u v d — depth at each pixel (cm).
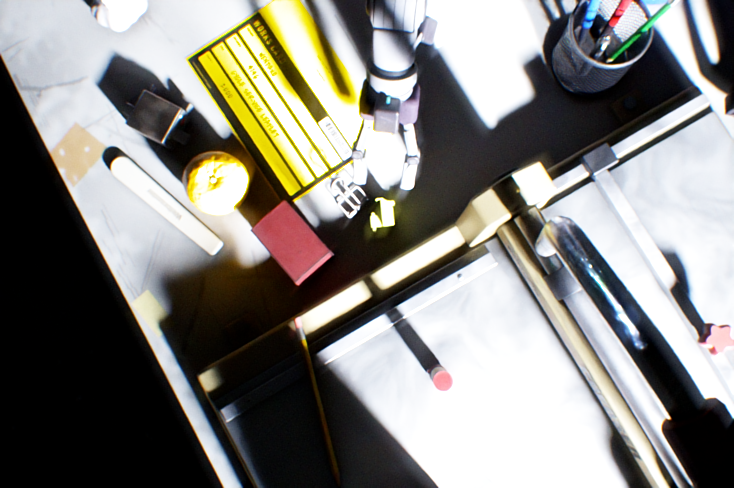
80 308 163.4
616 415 66.2
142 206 83.0
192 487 157.5
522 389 74.0
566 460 72.9
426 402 74.3
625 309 32.9
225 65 84.5
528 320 74.8
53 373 162.0
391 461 73.8
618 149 76.0
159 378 160.7
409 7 58.8
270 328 80.6
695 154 76.0
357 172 74.6
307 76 83.8
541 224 65.0
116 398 160.6
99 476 158.7
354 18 84.4
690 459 30.1
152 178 83.3
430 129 82.4
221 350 80.6
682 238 75.0
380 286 76.3
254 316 80.1
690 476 30.6
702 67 81.7
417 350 75.0
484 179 81.4
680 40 82.2
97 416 160.3
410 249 76.9
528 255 68.0
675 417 30.6
